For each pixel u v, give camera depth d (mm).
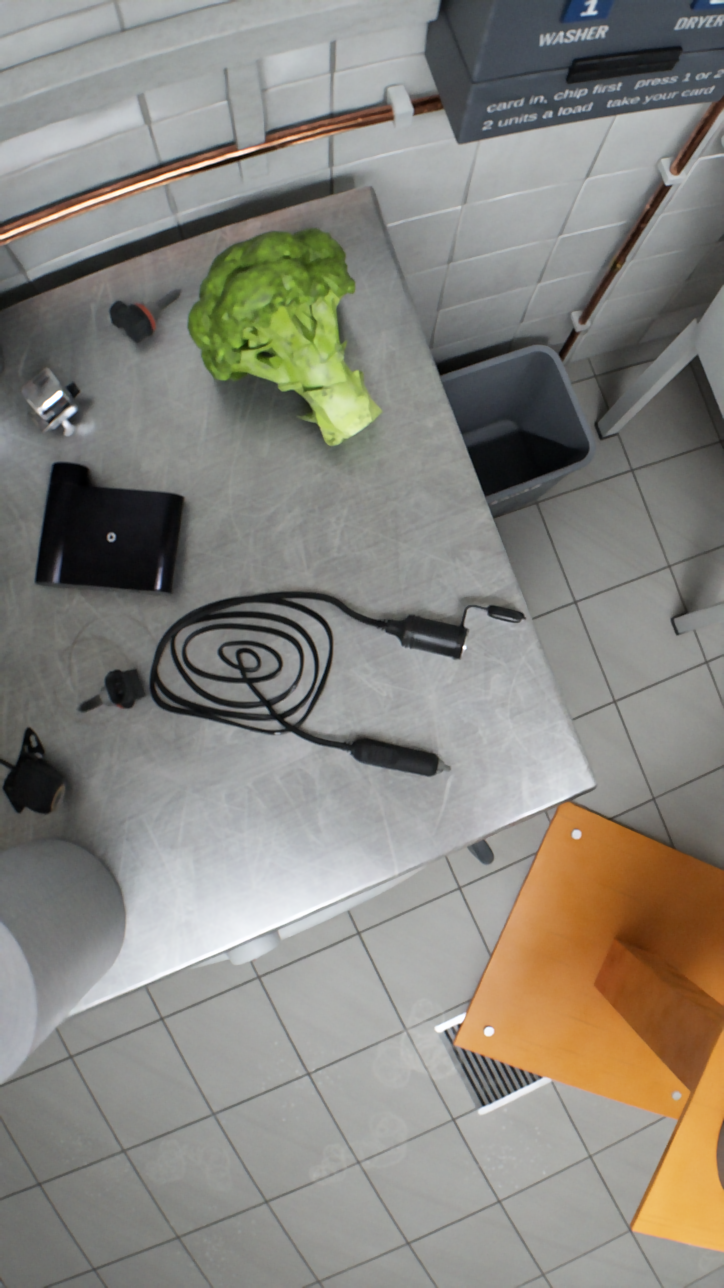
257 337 632
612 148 969
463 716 753
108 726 648
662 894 1797
